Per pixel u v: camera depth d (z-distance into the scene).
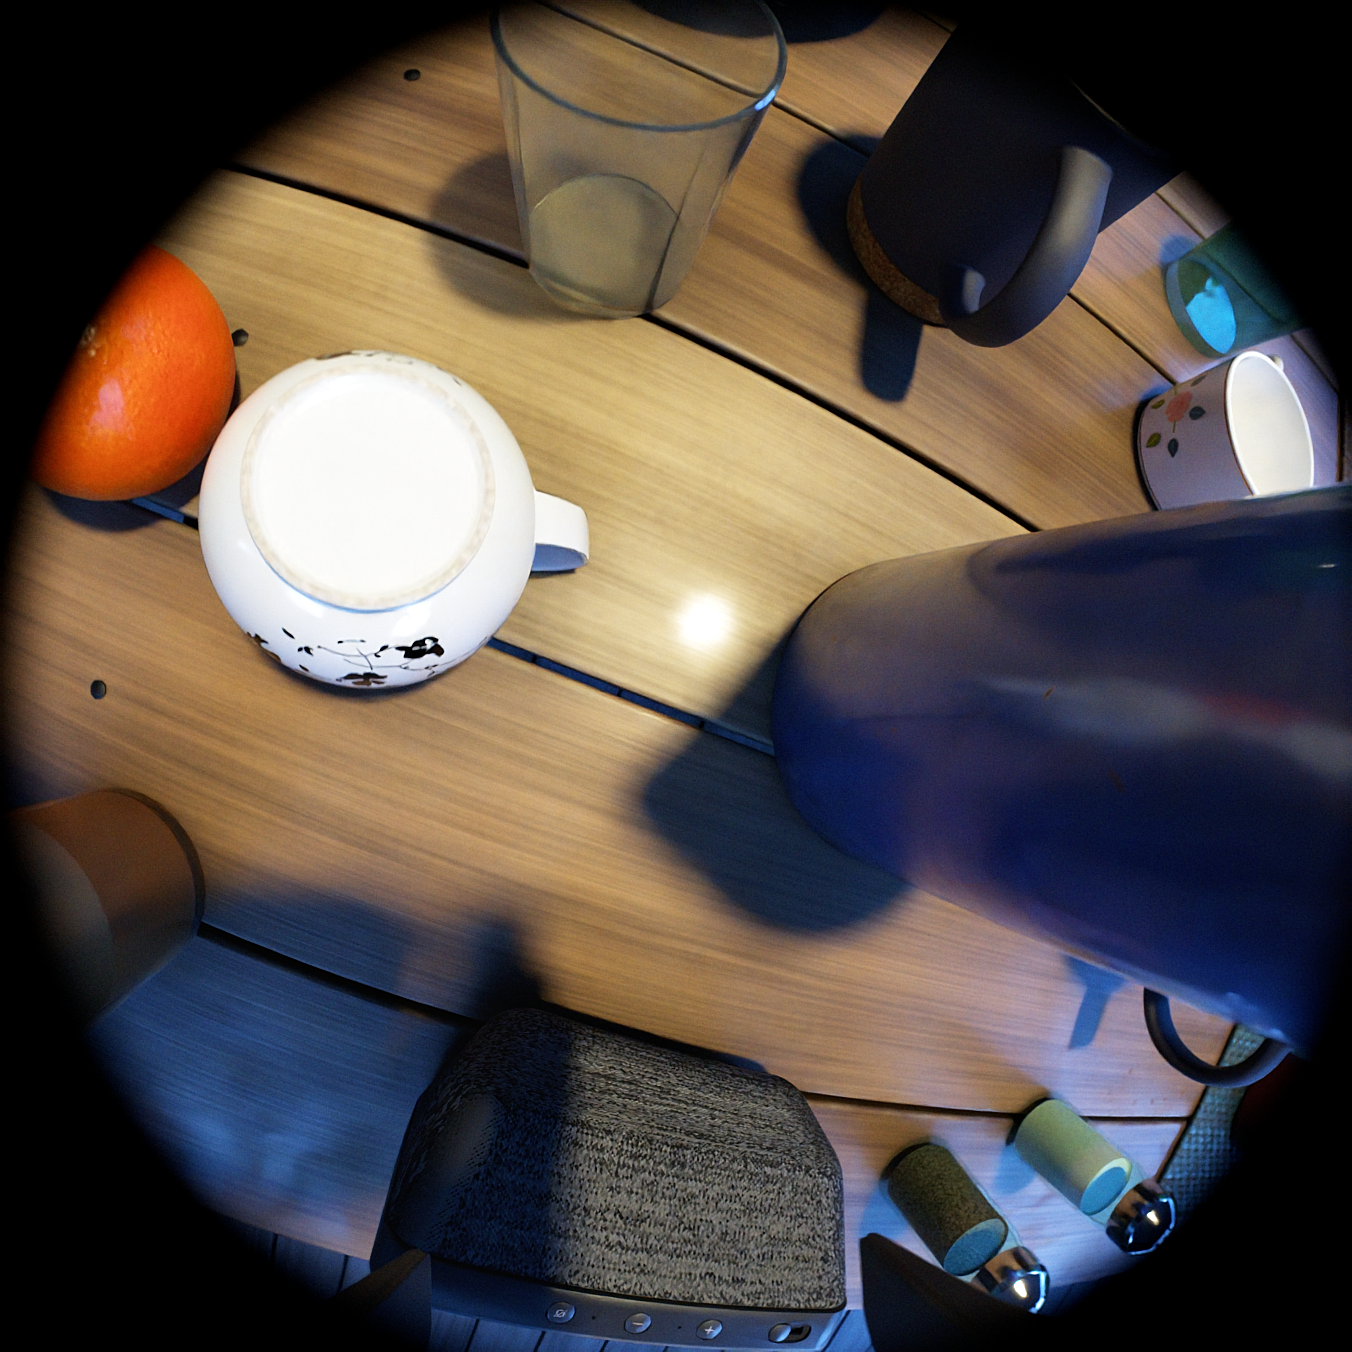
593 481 0.200
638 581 0.205
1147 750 0.079
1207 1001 0.079
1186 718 0.074
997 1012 0.250
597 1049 0.175
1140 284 0.260
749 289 0.210
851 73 0.218
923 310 0.220
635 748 0.207
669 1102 0.168
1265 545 0.071
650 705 0.954
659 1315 0.127
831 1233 0.156
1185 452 0.231
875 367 0.224
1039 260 0.141
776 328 0.213
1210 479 0.225
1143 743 0.080
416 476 0.121
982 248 0.177
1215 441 0.214
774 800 0.220
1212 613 0.074
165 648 0.169
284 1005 0.181
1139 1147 0.286
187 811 0.172
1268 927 0.062
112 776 0.165
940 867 0.139
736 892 0.218
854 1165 0.236
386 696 0.188
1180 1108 0.294
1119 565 0.097
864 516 0.224
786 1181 0.161
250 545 0.108
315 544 0.112
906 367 0.227
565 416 0.197
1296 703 0.059
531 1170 0.137
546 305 0.194
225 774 0.175
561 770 0.202
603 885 0.206
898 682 0.144
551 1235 0.129
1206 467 0.223
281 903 0.181
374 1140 0.189
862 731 0.157
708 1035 0.217
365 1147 0.188
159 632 0.168
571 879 0.204
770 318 0.213
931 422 0.230
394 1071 0.191
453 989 0.195
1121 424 0.256
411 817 0.191
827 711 0.176
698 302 0.206
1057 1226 0.274
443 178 0.182
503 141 0.186
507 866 0.199
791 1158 0.167
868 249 0.209
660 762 0.209
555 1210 0.133
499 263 0.189
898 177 0.177
